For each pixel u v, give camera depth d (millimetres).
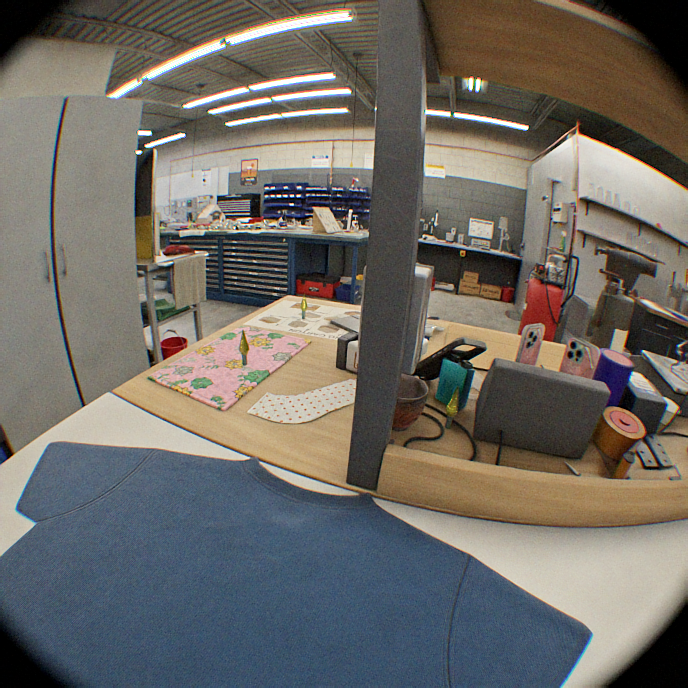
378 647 187
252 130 5970
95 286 1485
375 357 316
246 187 6513
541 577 233
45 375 1227
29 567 159
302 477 396
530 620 182
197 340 2434
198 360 664
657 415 417
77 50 905
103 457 366
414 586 249
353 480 384
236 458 418
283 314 974
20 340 1049
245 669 155
